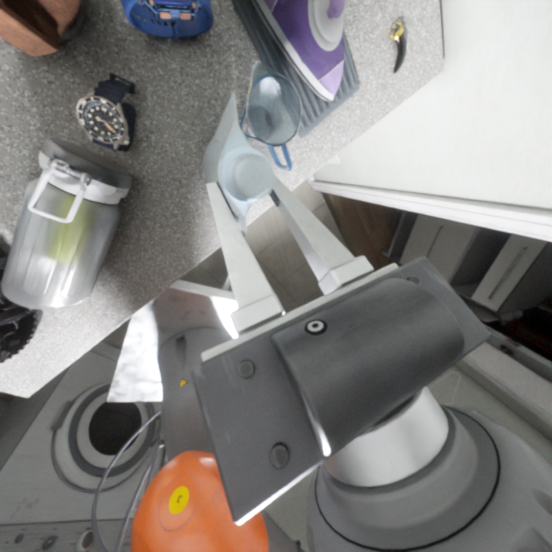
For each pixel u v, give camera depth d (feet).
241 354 0.243
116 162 0.943
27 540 2.249
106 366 4.166
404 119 1.676
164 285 1.289
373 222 5.330
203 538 0.837
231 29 0.861
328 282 0.384
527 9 0.889
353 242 5.433
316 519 0.248
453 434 0.234
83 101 0.659
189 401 1.459
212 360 0.237
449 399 3.997
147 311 1.703
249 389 0.228
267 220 4.401
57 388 3.309
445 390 4.114
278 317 0.325
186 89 0.903
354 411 0.185
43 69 0.758
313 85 0.993
